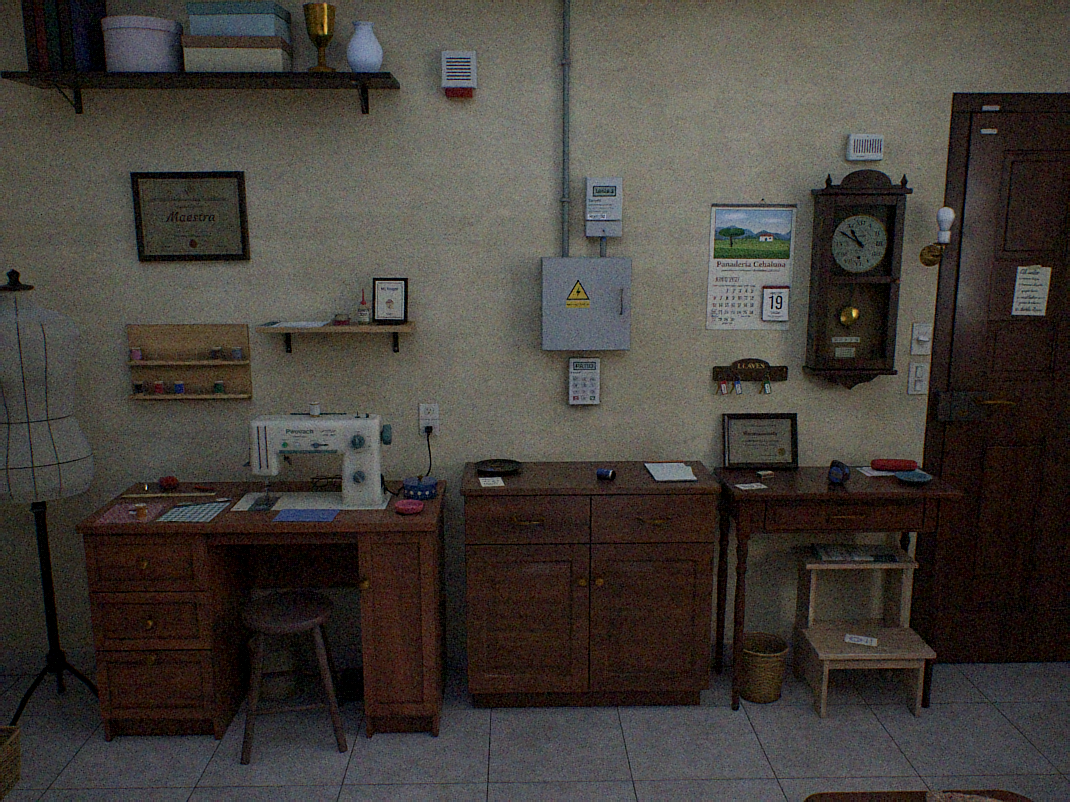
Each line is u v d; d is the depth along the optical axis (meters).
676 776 2.946
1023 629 3.657
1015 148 3.295
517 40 3.197
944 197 3.332
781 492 3.159
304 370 3.403
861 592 3.622
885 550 3.442
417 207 3.299
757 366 3.423
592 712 3.328
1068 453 3.528
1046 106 3.273
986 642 3.664
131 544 3.000
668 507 3.171
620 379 3.436
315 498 3.239
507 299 3.370
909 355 3.443
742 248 3.350
